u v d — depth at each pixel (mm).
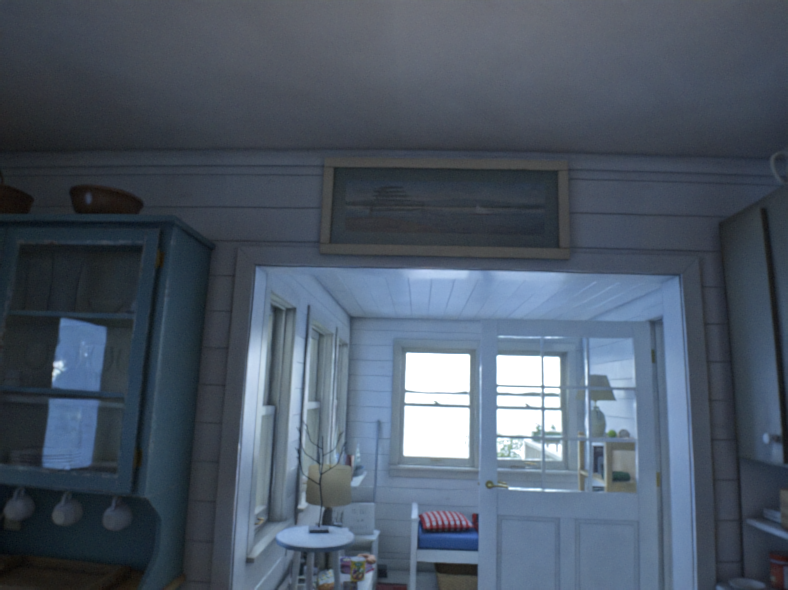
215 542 1803
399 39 1393
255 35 1391
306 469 3693
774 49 1337
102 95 1698
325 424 3747
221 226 2048
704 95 1576
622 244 1956
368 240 1977
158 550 1633
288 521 2510
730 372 1845
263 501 2471
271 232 2033
